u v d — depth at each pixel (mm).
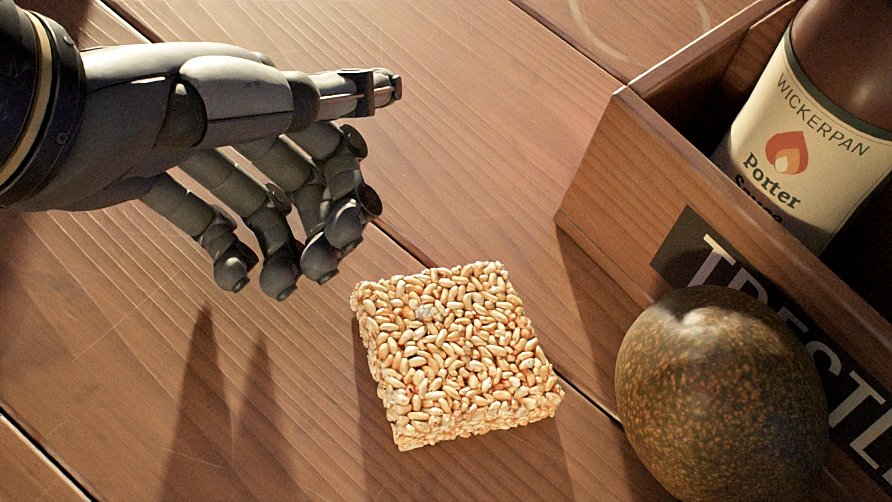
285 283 429
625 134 448
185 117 368
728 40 471
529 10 583
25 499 401
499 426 446
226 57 388
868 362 411
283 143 446
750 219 421
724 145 451
